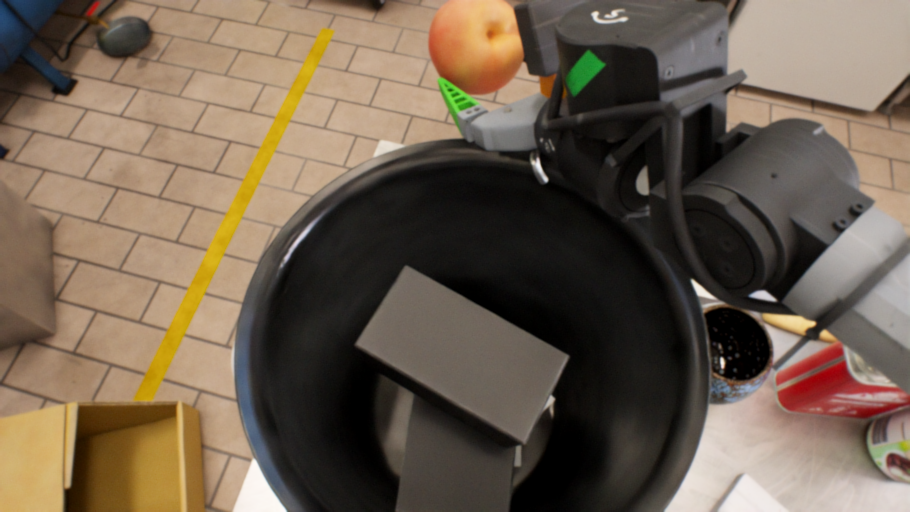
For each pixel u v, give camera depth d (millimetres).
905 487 581
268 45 1996
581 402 545
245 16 2059
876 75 1727
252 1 2094
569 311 535
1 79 1917
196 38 2008
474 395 359
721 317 616
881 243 221
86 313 1549
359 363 569
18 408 1433
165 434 1398
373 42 2008
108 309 1556
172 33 2018
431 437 430
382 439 590
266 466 335
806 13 1615
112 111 1859
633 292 438
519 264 539
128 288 1584
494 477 423
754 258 239
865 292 219
